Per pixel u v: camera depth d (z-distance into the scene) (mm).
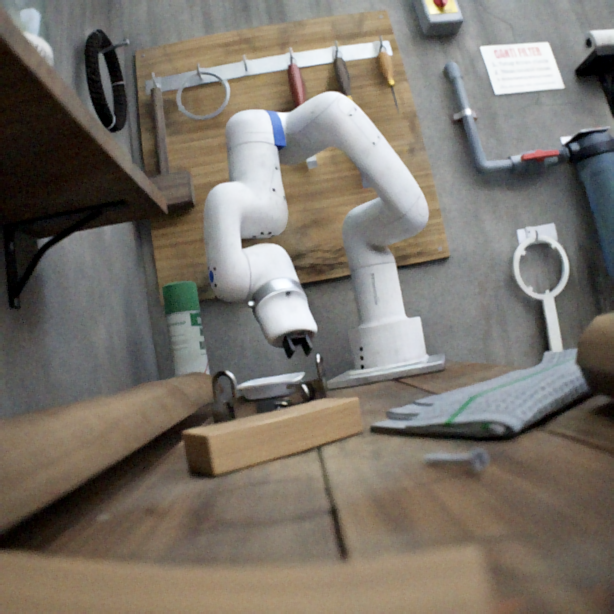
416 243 1119
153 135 1189
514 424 296
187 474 378
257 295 757
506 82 1187
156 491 332
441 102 1188
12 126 339
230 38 1223
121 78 1019
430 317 1107
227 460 360
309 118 822
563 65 1193
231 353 1115
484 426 311
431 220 1126
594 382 300
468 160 1161
